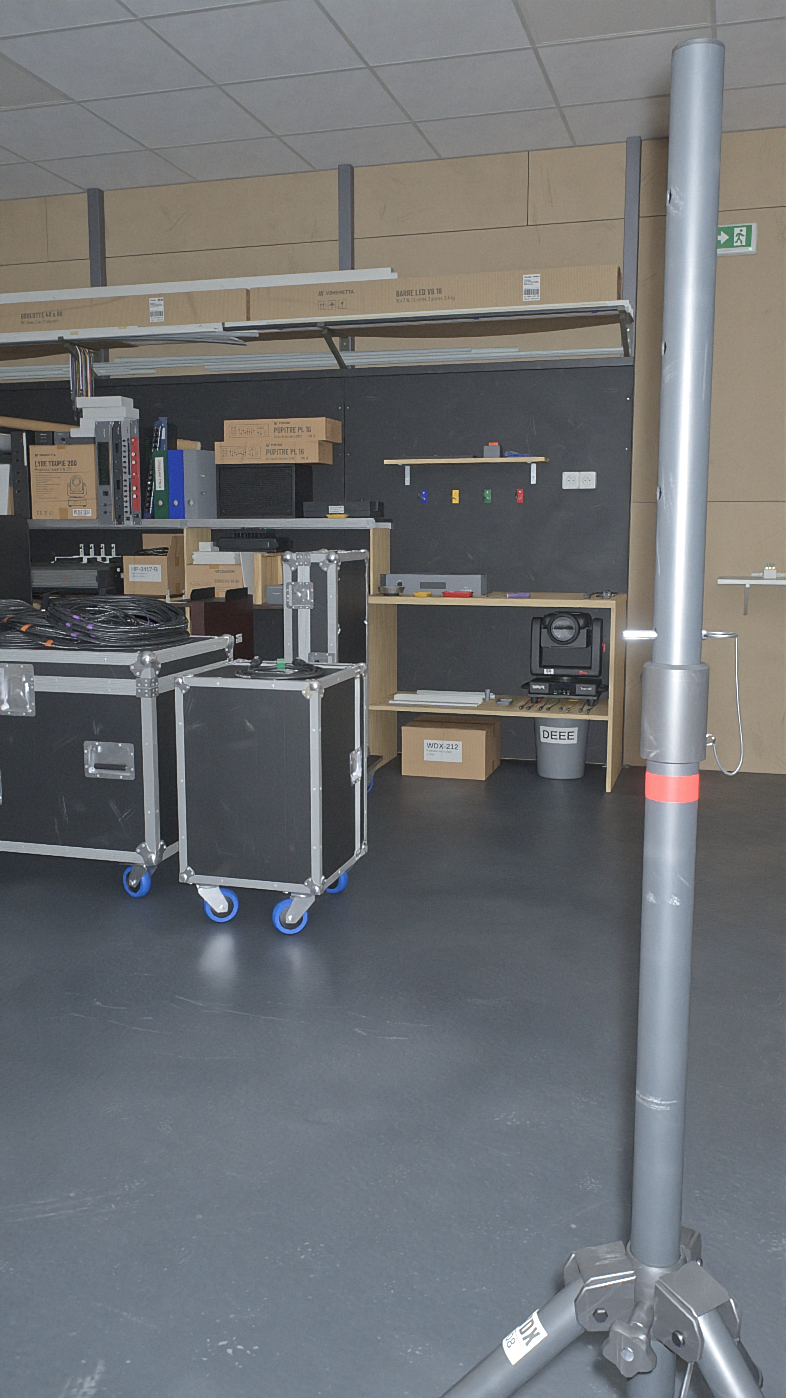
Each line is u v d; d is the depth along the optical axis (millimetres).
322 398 5480
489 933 3158
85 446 5549
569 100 4536
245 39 3966
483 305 5021
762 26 3867
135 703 3308
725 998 2720
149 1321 1614
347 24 3849
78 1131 2123
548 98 4513
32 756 3429
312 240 5468
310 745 3034
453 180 5245
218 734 3106
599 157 5053
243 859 3137
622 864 3804
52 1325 1606
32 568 5637
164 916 3299
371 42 3992
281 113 4674
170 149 5118
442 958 2975
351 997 2728
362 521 5183
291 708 3036
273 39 3966
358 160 5273
